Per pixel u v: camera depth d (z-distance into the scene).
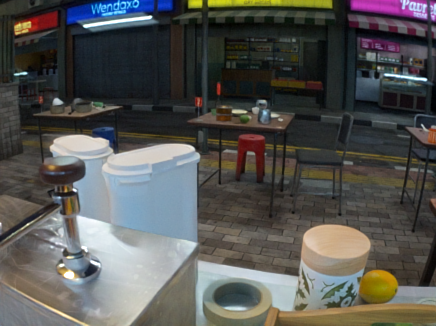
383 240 2.339
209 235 2.527
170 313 0.317
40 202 3.009
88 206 0.540
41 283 0.277
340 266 0.417
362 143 5.442
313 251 0.438
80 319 0.238
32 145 5.234
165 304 0.305
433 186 3.406
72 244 0.291
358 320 0.312
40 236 0.364
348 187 3.468
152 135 5.896
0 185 3.389
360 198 3.171
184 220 0.528
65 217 0.278
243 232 2.571
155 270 0.316
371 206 2.969
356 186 3.497
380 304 0.313
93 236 0.375
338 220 2.724
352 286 0.432
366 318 0.310
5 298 0.281
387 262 2.041
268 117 2.696
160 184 0.480
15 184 3.440
